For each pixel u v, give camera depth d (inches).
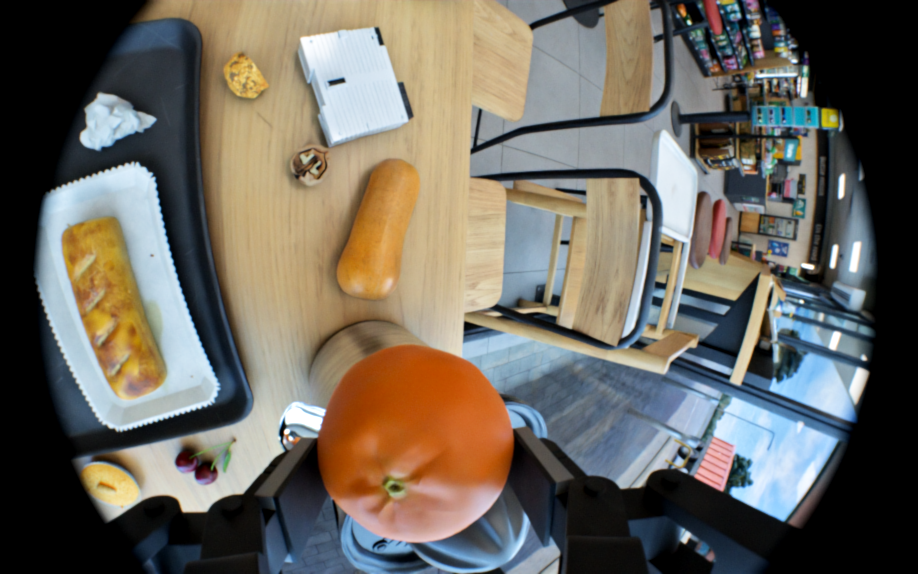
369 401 2.75
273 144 8.43
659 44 77.77
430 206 12.39
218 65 6.55
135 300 6.19
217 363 8.69
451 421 2.64
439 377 2.98
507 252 54.86
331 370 8.91
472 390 3.01
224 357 8.81
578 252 31.00
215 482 9.16
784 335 46.66
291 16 7.26
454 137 12.20
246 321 9.23
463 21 10.83
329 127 8.51
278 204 9.06
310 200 9.66
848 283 111.66
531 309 50.06
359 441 2.59
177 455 7.68
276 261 9.46
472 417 2.77
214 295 7.97
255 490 2.22
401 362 3.13
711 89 127.83
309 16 7.60
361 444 2.59
